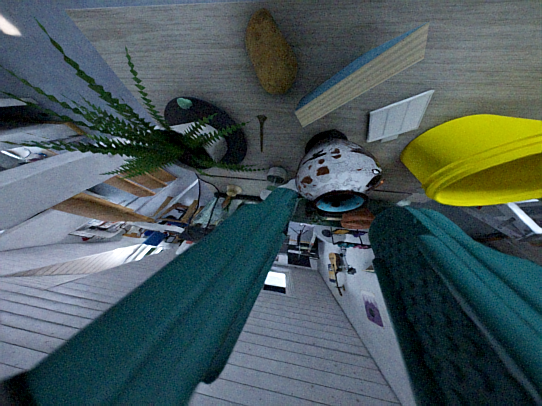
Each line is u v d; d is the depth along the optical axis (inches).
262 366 51.25
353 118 10.89
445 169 8.52
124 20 7.82
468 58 7.33
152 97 11.60
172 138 9.73
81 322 60.42
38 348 48.98
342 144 7.56
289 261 96.89
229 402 40.88
